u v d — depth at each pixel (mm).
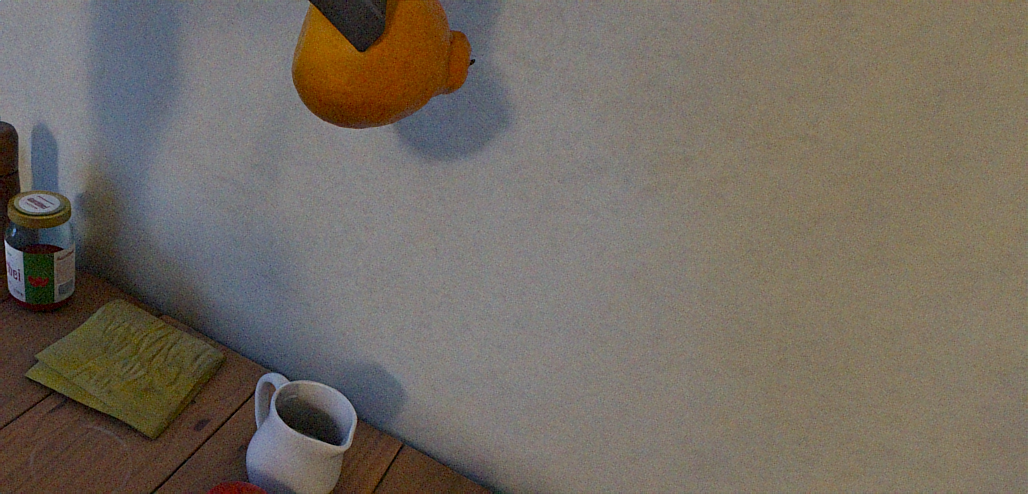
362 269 500
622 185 354
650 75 319
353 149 453
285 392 449
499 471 510
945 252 275
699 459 400
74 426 527
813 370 334
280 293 568
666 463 416
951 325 286
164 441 522
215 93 503
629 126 337
